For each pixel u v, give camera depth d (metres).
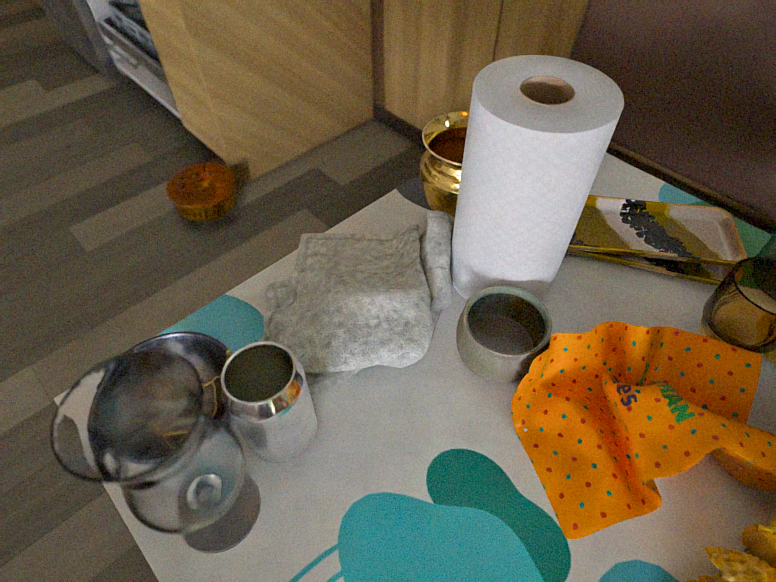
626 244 0.599
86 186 1.809
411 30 1.674
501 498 0.438
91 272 1.554
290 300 0.560
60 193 1.785
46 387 1.307
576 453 0.451
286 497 0.438
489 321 0.543
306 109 1.822
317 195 1.782
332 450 0.465
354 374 0.514
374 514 0.430
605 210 0.635
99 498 1.134
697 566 0.406
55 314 1.454
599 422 0.465
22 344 1.389
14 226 1.680
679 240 0.603
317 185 1.817
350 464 0.456
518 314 0.536
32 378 1.324
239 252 1.608
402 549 0.413
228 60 1.509
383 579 0.399
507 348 0.521
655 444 0.414
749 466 0.402
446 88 1.699
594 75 0.437
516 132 0.393
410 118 1.920
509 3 1.361
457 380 0.510
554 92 0.442
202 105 1.606
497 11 1.400
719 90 0.964
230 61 1.515
